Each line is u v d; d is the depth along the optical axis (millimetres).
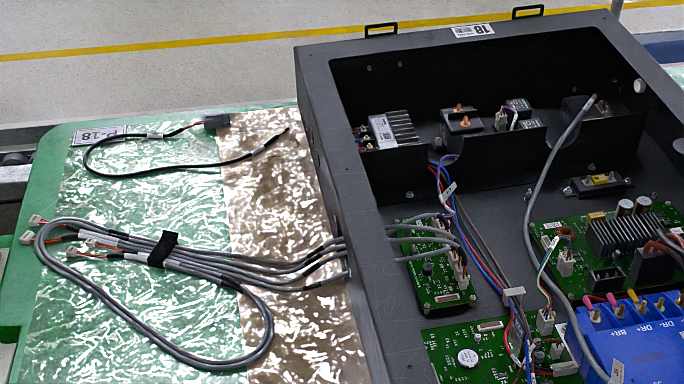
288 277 871
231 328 825
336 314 831
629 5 2934
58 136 1080
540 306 830
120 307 842
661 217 910
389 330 687
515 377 743
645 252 805
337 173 848
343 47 1042
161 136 1068
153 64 2695
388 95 1127
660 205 926
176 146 1058
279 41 2792
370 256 755
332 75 1090
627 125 973
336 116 926
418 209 946
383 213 942
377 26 1051
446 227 859
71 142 1070
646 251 804
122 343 813
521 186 974
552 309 827
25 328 830
